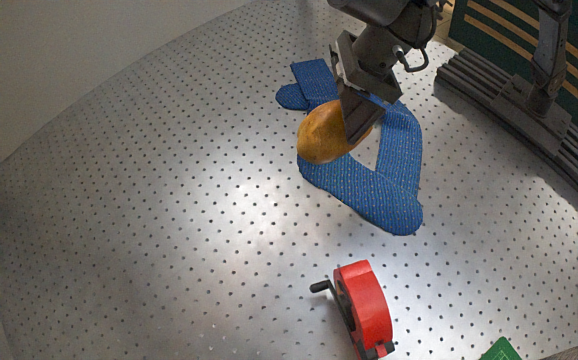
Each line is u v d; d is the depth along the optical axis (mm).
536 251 501
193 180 643
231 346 468
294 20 943
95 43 771
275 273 532
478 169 611
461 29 2027
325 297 507
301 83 760
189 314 499
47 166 702
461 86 700
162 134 719
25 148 751
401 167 621
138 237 581
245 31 927
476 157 628
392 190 589
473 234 537
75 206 628
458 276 499
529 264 490
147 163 676
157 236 580
